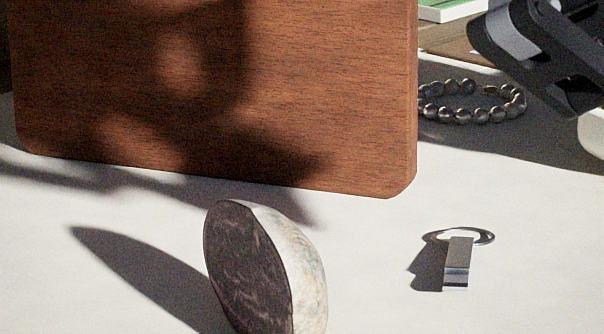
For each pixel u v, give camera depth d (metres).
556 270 0.787
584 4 0.580
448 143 0.961
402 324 0.735
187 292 0.772
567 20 0.552
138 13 0.901
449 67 1.103
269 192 0.892
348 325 0.735
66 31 0.922
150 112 0.916
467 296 0.762
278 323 0.678
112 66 0.917
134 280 0.786
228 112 0.898
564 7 0.577
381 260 0.803
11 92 1.070
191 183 0.907
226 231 0.719
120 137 0.929
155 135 0.920
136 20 0.902
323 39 0.863
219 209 0.724
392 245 0.820
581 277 0.779
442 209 0.864
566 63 0.553
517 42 0.545
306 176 0.891
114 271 0.796
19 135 0.955
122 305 0.759
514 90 1.024
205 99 0.901
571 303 0.752
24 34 0.933
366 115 0.867
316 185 0.891
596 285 0.770
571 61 0.552
